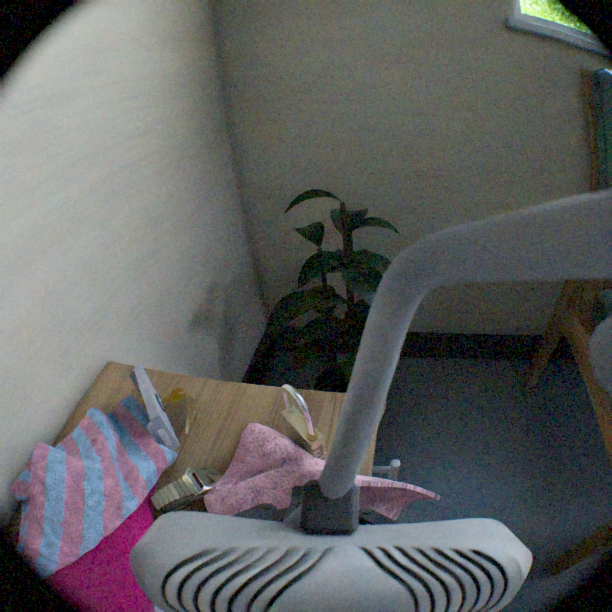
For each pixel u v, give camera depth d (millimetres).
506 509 662
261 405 399
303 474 235
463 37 573
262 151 859
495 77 614
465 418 921
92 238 441
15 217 293
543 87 586
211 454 345
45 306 358
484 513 671
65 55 289
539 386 957
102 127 416
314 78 719
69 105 336
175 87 576
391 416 970
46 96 288
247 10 619
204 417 389
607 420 473
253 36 666
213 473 314
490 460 792
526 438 818
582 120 596
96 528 213
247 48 689
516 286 931
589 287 693
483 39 561
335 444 64
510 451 798
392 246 951
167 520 62
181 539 54
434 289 1001
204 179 750
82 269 426
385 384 59
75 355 415
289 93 752
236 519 65
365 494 274
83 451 288
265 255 1050
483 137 716
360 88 715
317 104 759
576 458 713
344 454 63
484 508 682
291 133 817
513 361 1066
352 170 848
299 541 59
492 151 731
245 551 55
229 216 892
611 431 449
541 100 609
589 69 499
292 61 699
